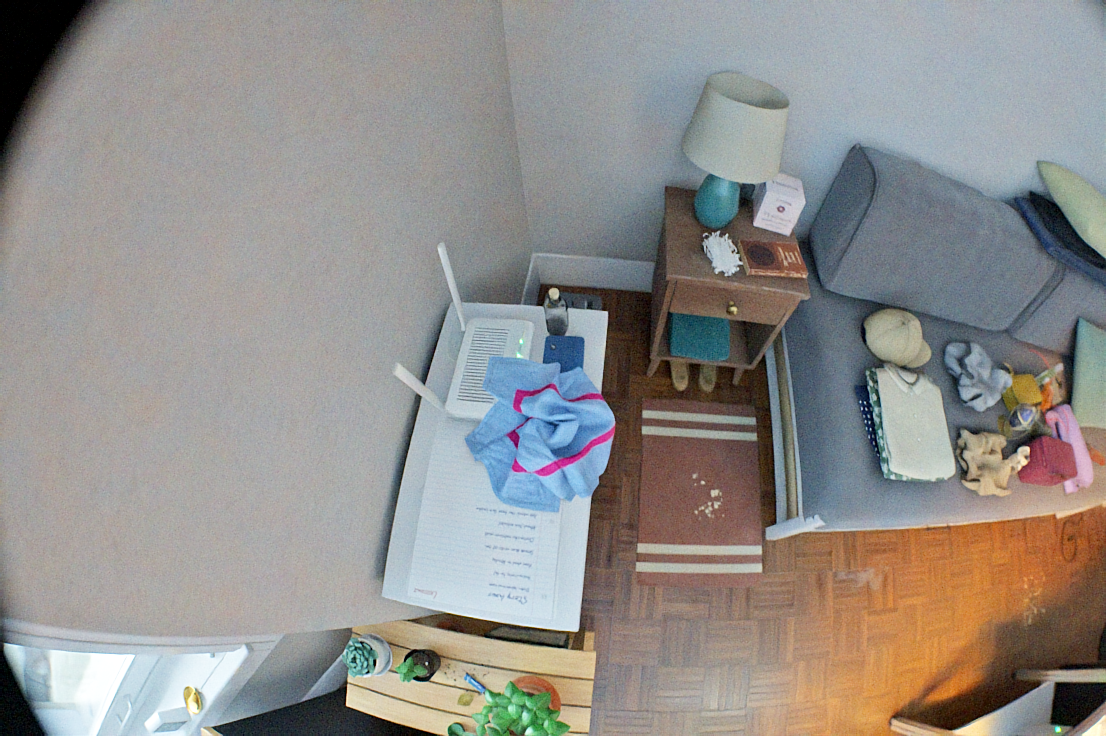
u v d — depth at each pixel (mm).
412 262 614
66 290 102
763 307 1074
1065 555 1184
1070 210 645
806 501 1030
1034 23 379
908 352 977
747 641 1141
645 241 1453
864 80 760
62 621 80
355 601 488
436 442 624
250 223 268
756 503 1330
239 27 166
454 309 734
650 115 992
